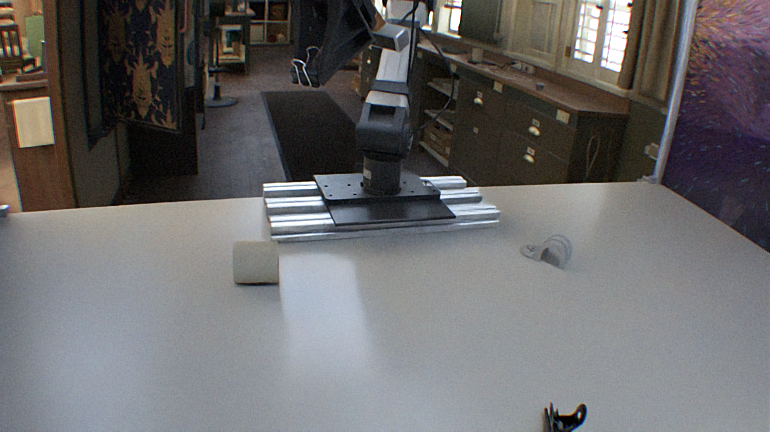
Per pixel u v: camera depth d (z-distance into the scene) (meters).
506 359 0.531
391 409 0.452
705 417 0.438
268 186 0.842
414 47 0.749
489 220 0.832
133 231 0.712
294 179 3.192
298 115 4.690
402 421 0.439
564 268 0.727
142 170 3.010
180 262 0.649
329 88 6.030
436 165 3.690
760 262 0.794
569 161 2.119
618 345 0.559
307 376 0.483
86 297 0.547
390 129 0.735
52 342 0.461
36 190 2.118
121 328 0.507
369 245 0.744
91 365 0.444
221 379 0.463
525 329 0.583
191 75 2.578
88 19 1.861
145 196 2.782
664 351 0.548
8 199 2.562
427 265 0.705
